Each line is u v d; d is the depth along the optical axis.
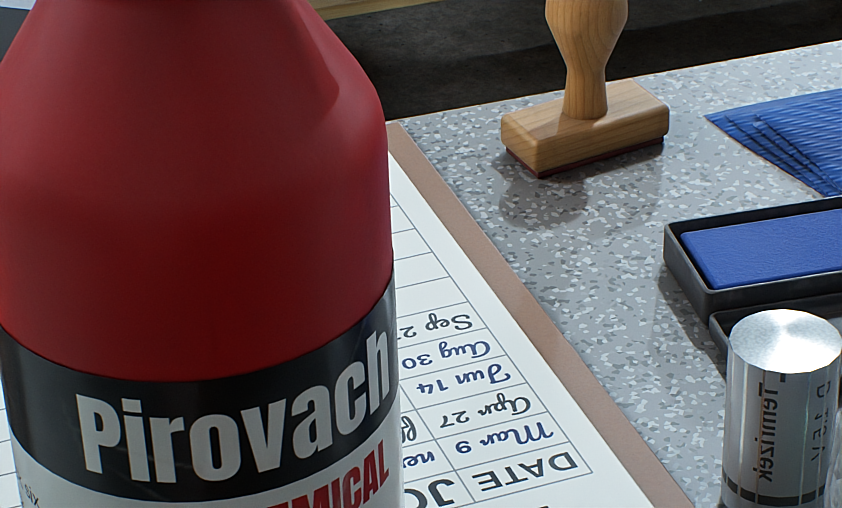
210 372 0.464
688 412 0.781
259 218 0.449
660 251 0.864
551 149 0.903
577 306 0.836
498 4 3.084
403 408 0.778
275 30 0.454
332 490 0.494
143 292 0.453
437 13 3.068
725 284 0.819
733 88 0.967
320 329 0.471
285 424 0.477
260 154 0.449
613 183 0.906
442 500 0.737
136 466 0.477
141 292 0.453
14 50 0.465
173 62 0.444
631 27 3.018
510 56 2.962
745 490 0.723
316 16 0.473
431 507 0.734
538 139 0.902
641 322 0.826
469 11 3.070
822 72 0.976
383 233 0.484
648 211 0.888
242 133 0.447
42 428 0.486
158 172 0.444
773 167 0.912
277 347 0.466
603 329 0.823
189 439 0.472
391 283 0.495
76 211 0.448
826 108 0.940
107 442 0.476
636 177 0.909
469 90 2.890
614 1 0.883
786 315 0.717
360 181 0.465
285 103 0.453
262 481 0.482
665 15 3.043
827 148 0.913
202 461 0.476
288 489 0.486
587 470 0.748
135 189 0.445
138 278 0.451
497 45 2.988
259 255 0.453
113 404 0.470
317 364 0.474
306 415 0.479
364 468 0.500
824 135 0.922
